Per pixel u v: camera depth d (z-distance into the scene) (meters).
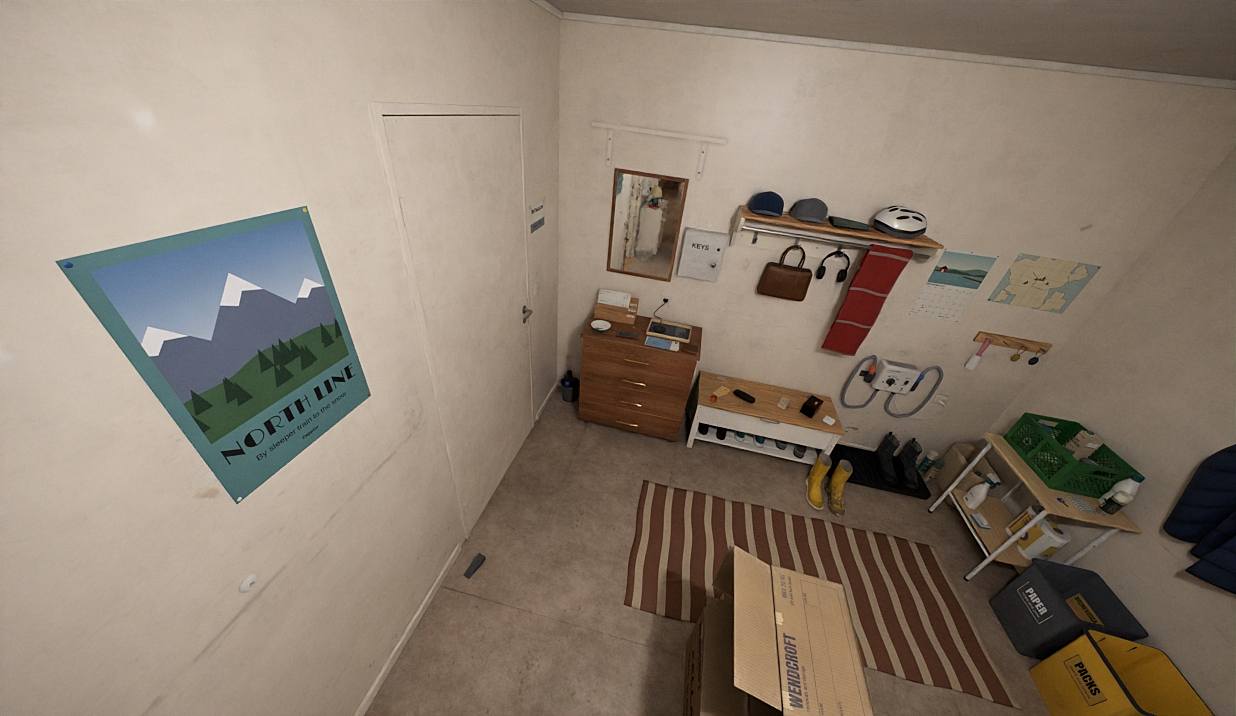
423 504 1.670
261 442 0.920
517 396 2.485
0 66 0.494
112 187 0.608
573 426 2.987
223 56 0.710
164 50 0.634
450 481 1.864
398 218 1.189
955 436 2.859
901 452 2.912
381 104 1.048
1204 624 1.573
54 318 0.578
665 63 2.035
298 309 0.945
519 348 2.357
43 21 0.518
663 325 2.734
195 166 0.702
